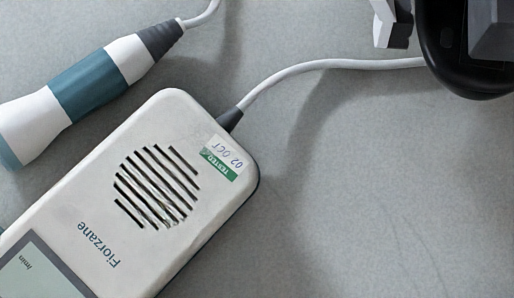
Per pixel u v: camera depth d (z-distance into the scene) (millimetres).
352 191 562
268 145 564
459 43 520
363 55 570
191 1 572
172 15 571
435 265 558
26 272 529
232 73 568
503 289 557
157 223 533
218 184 535
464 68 515
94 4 572
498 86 515
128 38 553
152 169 539
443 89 568
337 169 563
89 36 570
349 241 559
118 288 529
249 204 560
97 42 569
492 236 560
